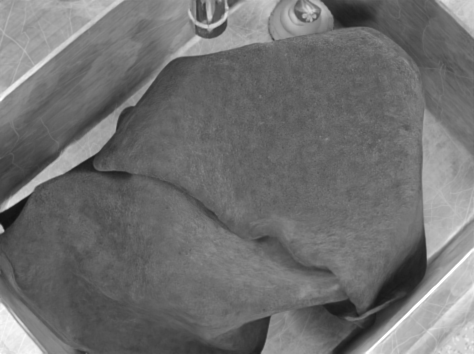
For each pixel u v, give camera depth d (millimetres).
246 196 879
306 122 885
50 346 791
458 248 870
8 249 841
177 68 887
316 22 955
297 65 874
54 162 974
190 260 818
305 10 939
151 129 843
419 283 882
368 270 812
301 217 876
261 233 866
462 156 980
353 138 873
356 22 989
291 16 955
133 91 995
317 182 883
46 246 844
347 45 874
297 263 857
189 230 835
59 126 937
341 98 875
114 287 845
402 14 904
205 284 811
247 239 877
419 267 870
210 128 867
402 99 861
